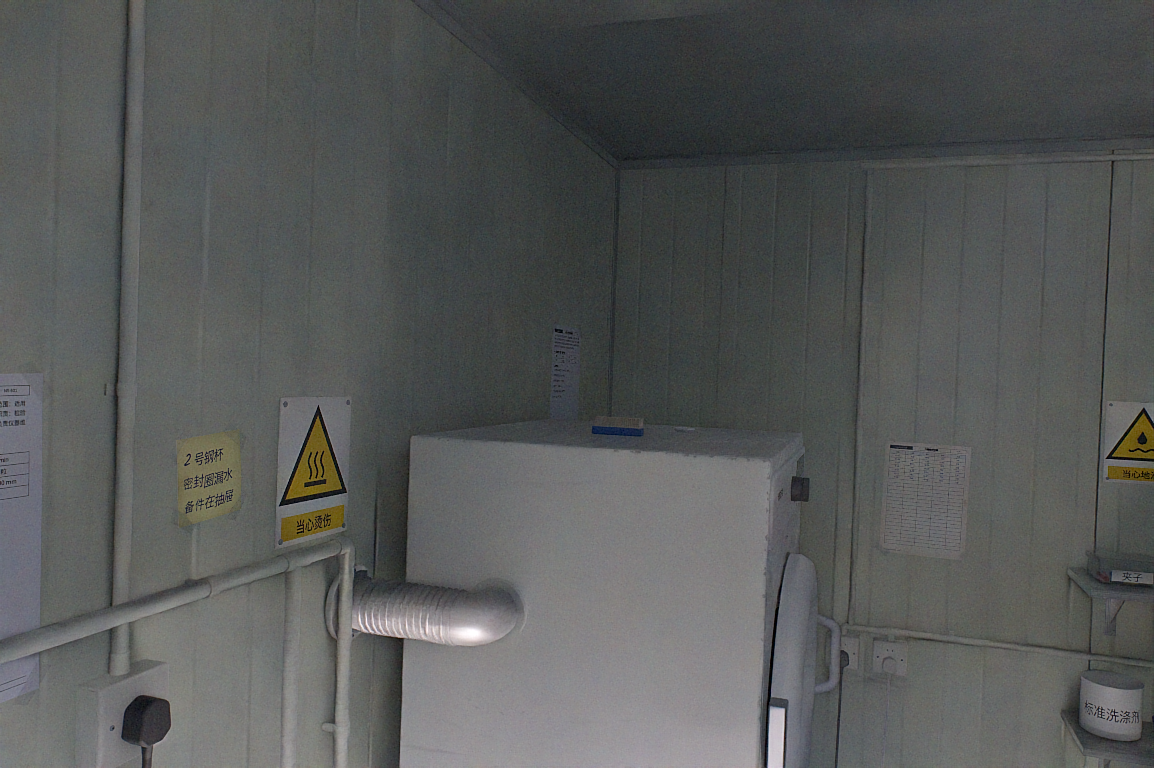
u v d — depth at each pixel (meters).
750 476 1.150
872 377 2.285
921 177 2.244
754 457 1.169
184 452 0.961
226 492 1.026
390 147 1.344
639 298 2.489
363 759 1.340
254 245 1.058
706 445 1.328
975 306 2.205
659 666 1.191
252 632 1.084
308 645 1.194
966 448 2.212
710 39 1.576
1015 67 1.662
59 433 0.813
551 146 2.001
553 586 1.240
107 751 0.839
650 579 1.194
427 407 1.489
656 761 1.193
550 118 1.988
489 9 1.479
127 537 0.873
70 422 0.824
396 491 1.402
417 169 1.425
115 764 0.849
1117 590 1.907
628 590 1.205
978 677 2.207
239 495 1.049
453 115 1.537
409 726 1.317
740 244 2.395
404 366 1.410
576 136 2.157
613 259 2.504
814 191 2.331
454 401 1.585
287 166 1.111
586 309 2.293
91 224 0.837
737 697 1.157
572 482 1.230
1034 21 1.447
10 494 0.768
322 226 1.187
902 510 2.261
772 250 2.367
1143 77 1.688
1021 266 2.171
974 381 2.206
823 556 2.328
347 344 1.256
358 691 1.319
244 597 1.066
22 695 0.788
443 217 1.517
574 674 1.231
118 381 0.870
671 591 1.185
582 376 2.284
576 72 1.777
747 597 1.152
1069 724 2.052
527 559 1.253
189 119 0.951
